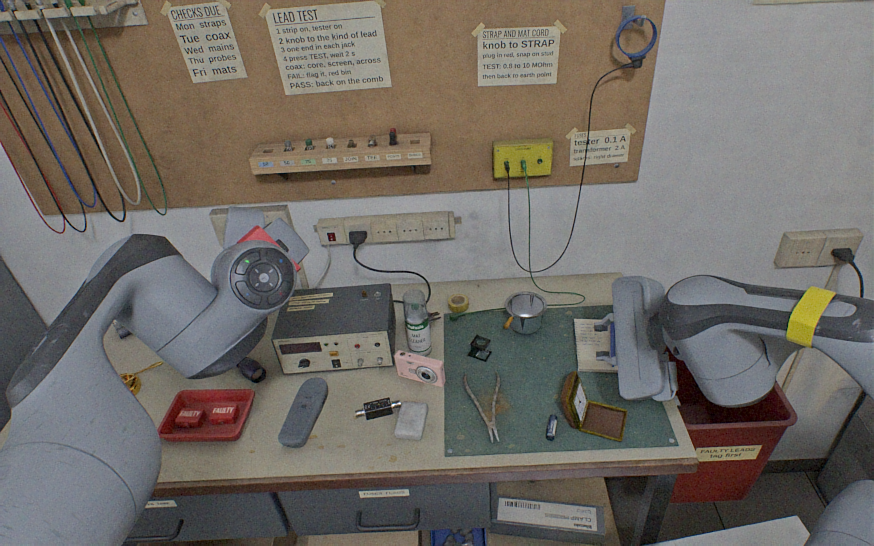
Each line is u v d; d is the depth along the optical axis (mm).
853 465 1706
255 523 1110
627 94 1121
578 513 1537
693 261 1395
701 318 688
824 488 1853
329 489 1016
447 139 1173
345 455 1034
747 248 1373
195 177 1217
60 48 970
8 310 1349
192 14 1019
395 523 1118
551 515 1537
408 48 1061
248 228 807
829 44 1085
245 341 655
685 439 1020
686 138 1198
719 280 716
